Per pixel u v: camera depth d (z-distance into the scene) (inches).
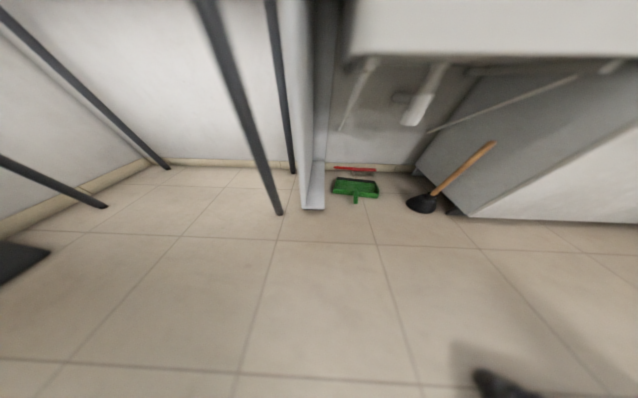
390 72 23.96
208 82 26.14
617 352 14.35
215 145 37.02
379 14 9.09
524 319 16.24
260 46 22.12
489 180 21.69
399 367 13.43
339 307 16.88
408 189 35.03
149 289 18.05
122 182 35.81
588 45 9.80
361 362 13.64
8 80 22.93
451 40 9.87
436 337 15.02
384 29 9.58
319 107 28.43
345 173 40.51
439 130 31.47
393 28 9.53
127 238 23.62
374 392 12.34
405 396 12.21
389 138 33.47
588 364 13.71
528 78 18.22
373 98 27.09
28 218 25.03
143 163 40.91
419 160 37.16
